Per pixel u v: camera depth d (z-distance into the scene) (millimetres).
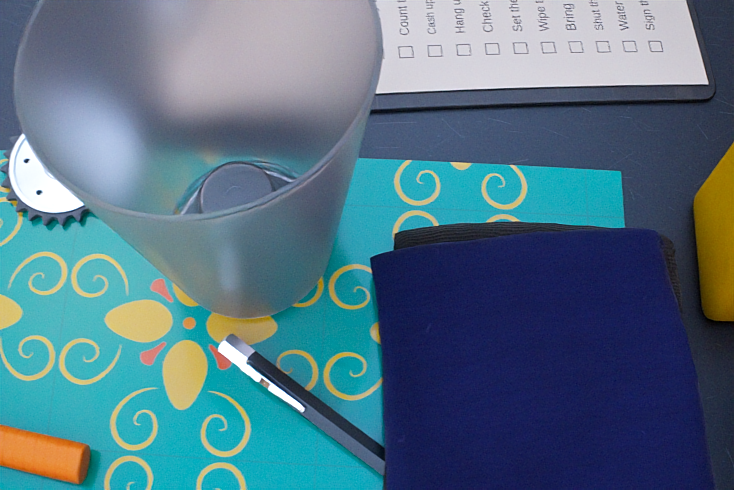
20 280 451
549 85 483
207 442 423
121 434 424
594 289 420
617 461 397
